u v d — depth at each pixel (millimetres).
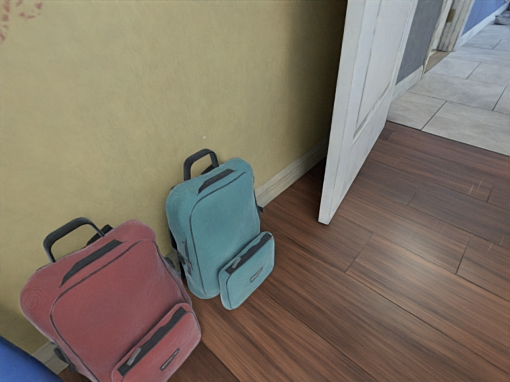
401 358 611
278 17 686
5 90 369
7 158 400
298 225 923
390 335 649
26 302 386
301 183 1088
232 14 584
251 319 691
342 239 872
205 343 651
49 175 450
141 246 470
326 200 845
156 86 525
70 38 397
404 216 936
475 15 2502
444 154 1205
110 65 451
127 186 566
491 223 897
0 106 371
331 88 1038
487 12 2911
